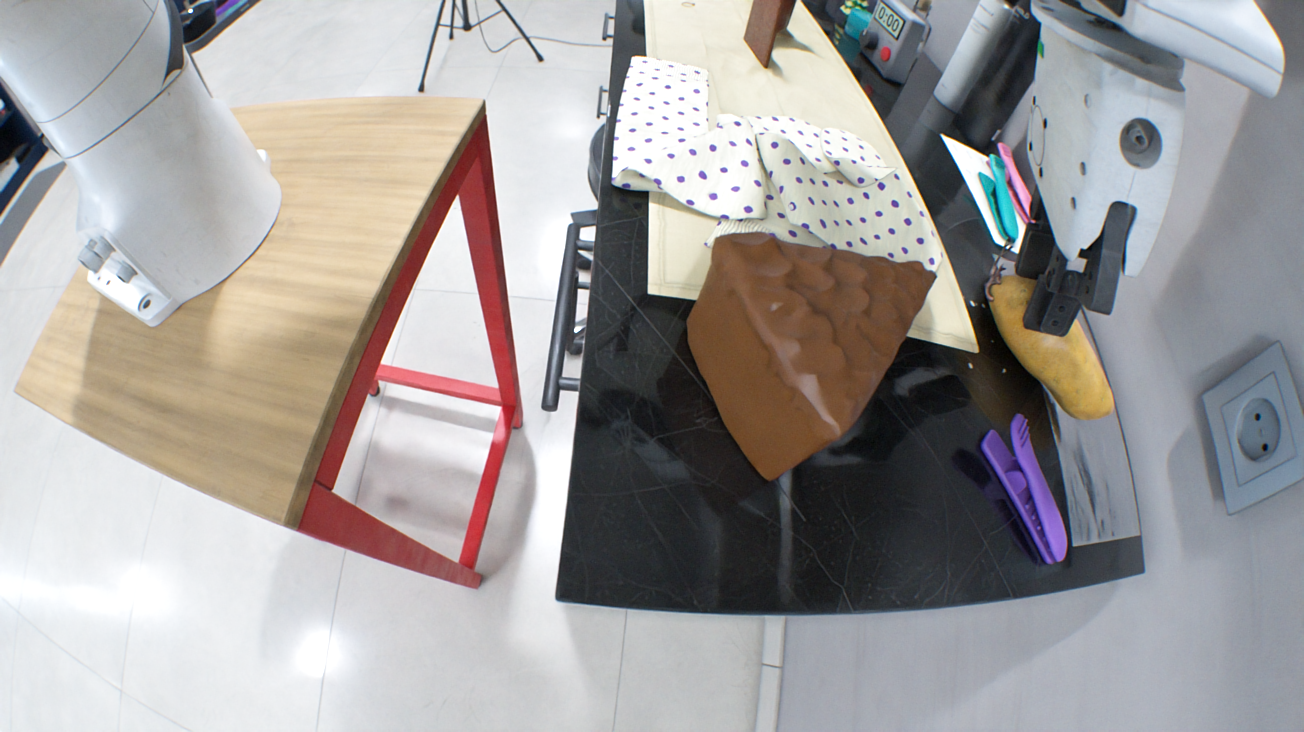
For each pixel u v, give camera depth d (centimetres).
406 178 33.4
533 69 168.0
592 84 162.8
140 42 15.5
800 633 74.1
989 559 17.1
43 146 182.0
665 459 19.6
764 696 79.1
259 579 91.1
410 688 83.4
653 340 21.9
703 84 30.0
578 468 19.5
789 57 34.9
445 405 108.0
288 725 78.3
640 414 20.4
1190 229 11.6
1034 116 13.1
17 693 68.4
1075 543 16.8
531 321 116.9
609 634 88.2
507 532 96.6
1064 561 16.5
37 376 27.0
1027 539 17.3
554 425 106.1
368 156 34.8
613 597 17.4
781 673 76.8
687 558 18.0
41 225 151.0
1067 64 8.1
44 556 87.9
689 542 18.2
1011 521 17.8
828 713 58.0
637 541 18.3
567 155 143.2
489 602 90.9
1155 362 16.9
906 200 24.3
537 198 134.6
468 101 37.8
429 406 107.9
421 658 86.0
